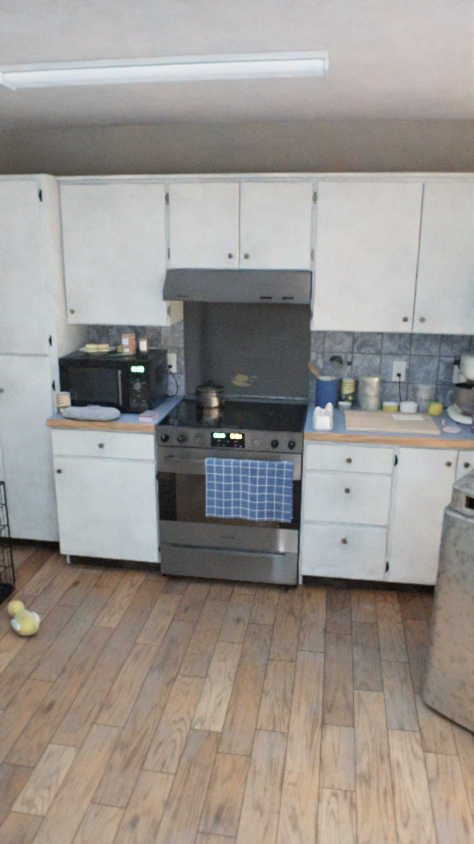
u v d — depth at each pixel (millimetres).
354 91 2649
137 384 3312
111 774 2180
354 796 2096
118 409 3391
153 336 3744
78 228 3320
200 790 2118
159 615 3147
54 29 1892
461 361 3322
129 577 3507
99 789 2116
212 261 3258
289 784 2146
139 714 2470
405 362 3550
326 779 2166
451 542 2260
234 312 3624
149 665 2766
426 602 3274
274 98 2796
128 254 3316
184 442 3199
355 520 3201
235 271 3216
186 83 2544
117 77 2229
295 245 3172
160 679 2676
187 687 2628
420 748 2303
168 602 3263
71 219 3312
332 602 3273
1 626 3035
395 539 3196
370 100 2808
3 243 3256
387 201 3047
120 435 3276
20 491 3648
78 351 3580
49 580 3464
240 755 2271
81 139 3505
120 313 3411
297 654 2850
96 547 3485
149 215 3244
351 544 3241
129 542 3443
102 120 3305
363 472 3126
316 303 3234
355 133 3279
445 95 2686
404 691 2608
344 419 3329
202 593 3352
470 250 3048
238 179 3146
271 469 3090
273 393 3720
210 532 3316
